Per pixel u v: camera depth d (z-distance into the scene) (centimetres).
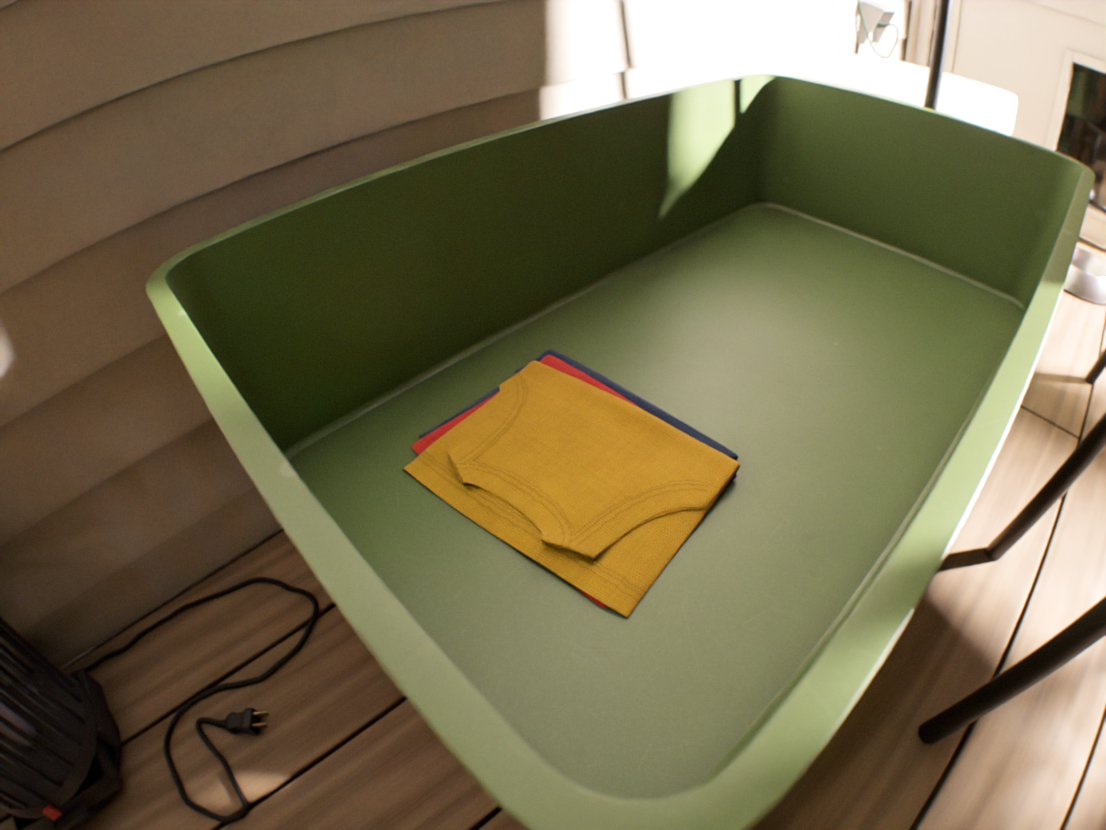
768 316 66.4
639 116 66.4
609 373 60.0
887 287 70.6
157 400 55.9
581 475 48.2
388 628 17.2
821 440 51.0
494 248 61.0
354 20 51.1
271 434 51.9
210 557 68.7
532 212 62.2
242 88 48.0
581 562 42.6
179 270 40.2
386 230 51.8
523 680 36.7
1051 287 30.4
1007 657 52.9
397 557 44.6
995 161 61.8
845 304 67.8
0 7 28.8
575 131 61.2
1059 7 104.0
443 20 58.1
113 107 40.8
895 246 78.4
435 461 51.5
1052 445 75.6
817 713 14.3
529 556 43.7
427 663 16.3
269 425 51.5
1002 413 22.3
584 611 40.3
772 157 86.5
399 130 61.7
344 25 50.7
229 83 47.0
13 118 34.4
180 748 51.7
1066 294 109.0
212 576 68.9
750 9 89.8
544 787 13.5
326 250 48.7
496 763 14.1
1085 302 106.4
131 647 60.7
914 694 52.1
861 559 41.3
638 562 42.4
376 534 46.4
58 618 56.1
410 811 48.0
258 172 52.6
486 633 39.4
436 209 54.3
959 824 41.1
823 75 90.8
